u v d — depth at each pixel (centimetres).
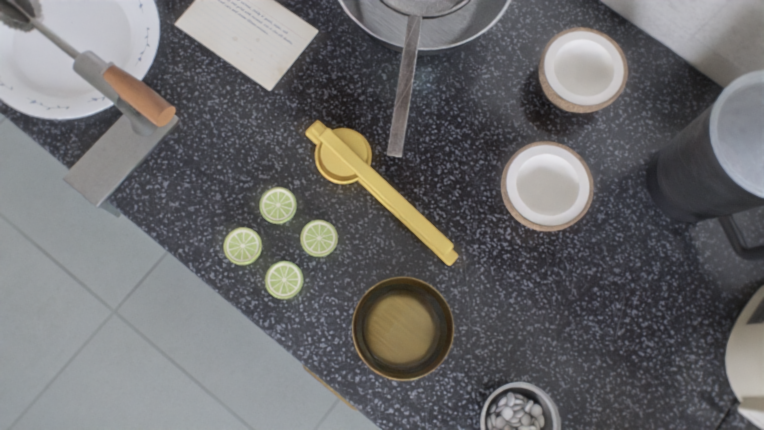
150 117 55.4
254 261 75.7
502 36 82.9
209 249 75.8
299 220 76.9
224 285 75.0
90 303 158.3
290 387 155.6
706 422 73.5
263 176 77.9
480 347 74.4
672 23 79.8
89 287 159.1
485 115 80.5
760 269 77.5
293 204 75.3
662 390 74.1
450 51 82.2
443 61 81.9
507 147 79.7
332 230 74.8
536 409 71.2
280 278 73.4
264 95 80.1
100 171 76.3
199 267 75.3
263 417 153.9
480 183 78.6
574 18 83.8
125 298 158.8
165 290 159.6
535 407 71.2
